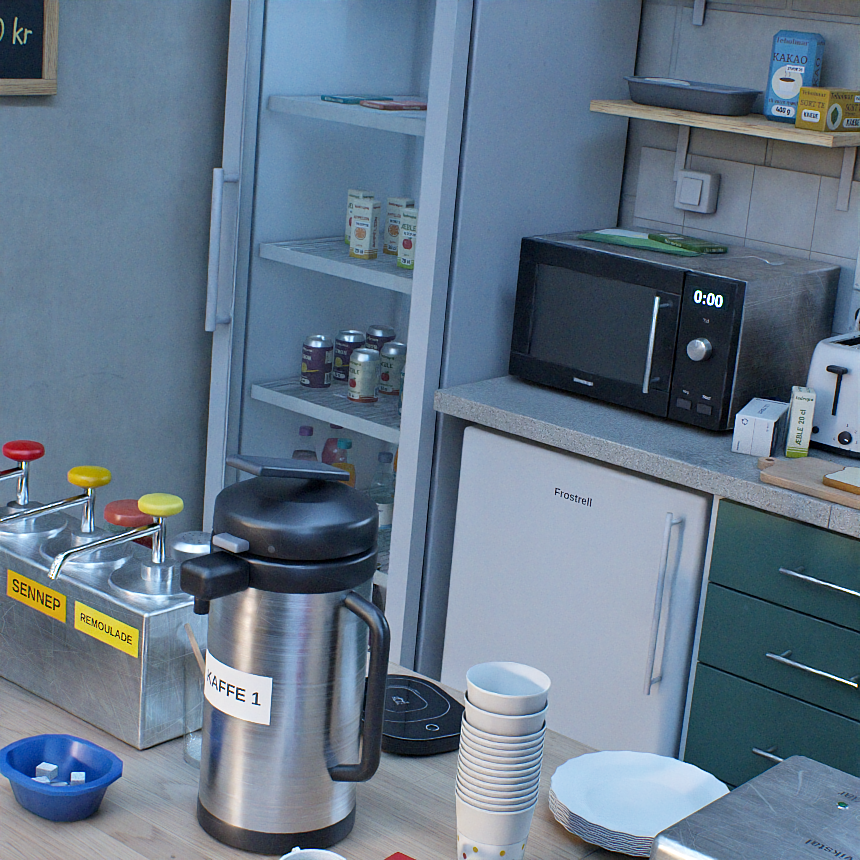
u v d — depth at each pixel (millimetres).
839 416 3094
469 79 3257
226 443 3763
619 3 3547
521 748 1494
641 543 3106
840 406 3090
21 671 1870
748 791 1485
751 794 1480
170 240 3664
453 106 3228
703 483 2962
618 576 3150
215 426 3770
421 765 1781
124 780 1694
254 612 1520
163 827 1612
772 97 3307
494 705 1484
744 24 3478
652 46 3625
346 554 1519
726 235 3568
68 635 1804
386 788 1726
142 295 3642
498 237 3426
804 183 3435
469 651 3414
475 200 3343
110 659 1764
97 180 3480
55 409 3537
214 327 3653
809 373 3139
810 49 3252
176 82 3574
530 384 3438
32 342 3453
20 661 1868
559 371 3361
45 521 1934
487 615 3369
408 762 1785
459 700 1946
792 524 2885
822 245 3430
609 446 3079
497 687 1549
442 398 3318
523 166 3433
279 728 1544
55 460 3569
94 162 3463
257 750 1552
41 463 3543
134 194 3561
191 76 3601
